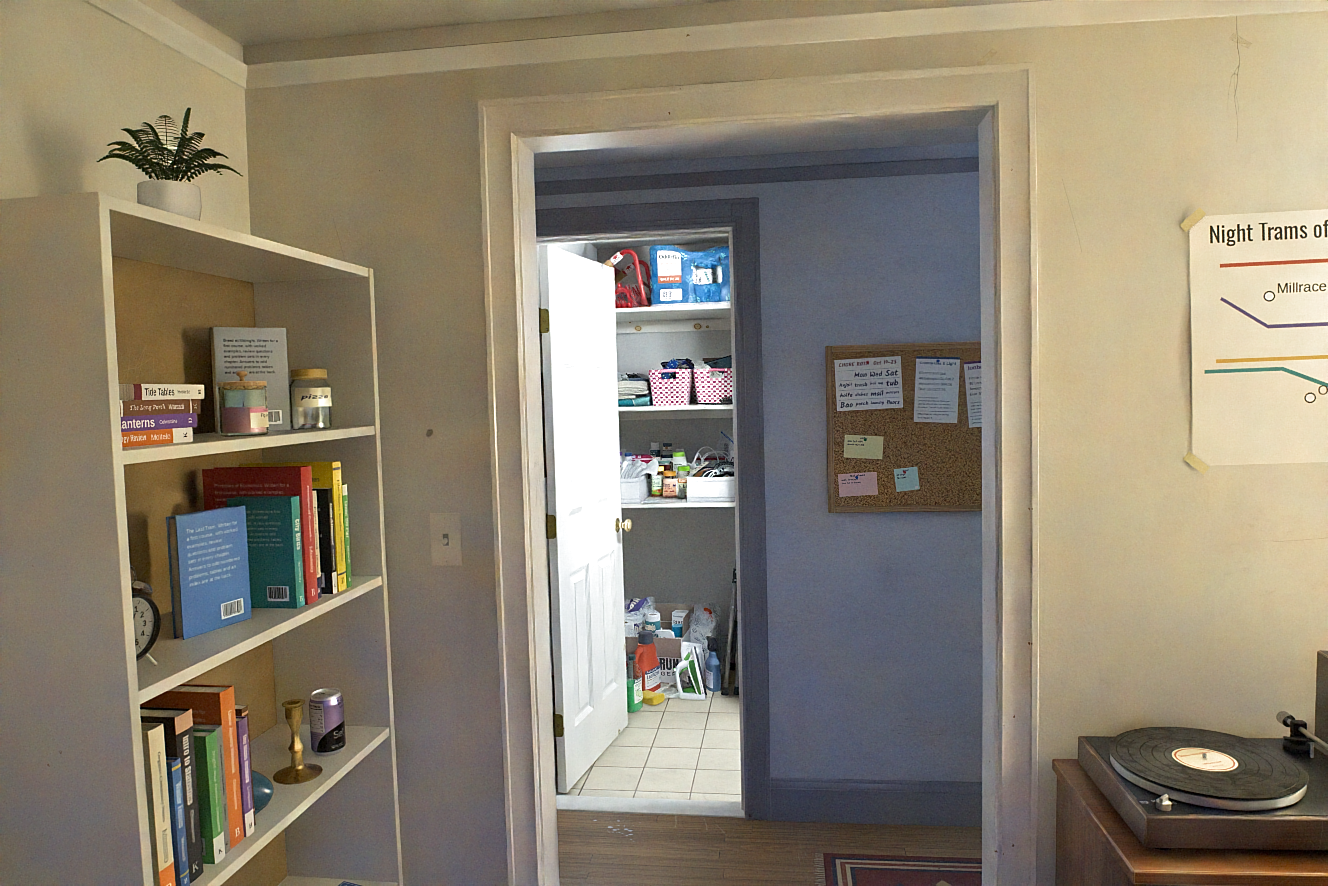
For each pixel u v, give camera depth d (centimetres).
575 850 292.7
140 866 115.9
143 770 116.6
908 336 295.0
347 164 190.5
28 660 116.2
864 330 296.8
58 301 112.5
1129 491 173.5
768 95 176.8
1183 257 169.6
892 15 171.8
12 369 114.0
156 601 157.7
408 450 192.5
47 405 113.6
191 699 139.2
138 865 115.9
